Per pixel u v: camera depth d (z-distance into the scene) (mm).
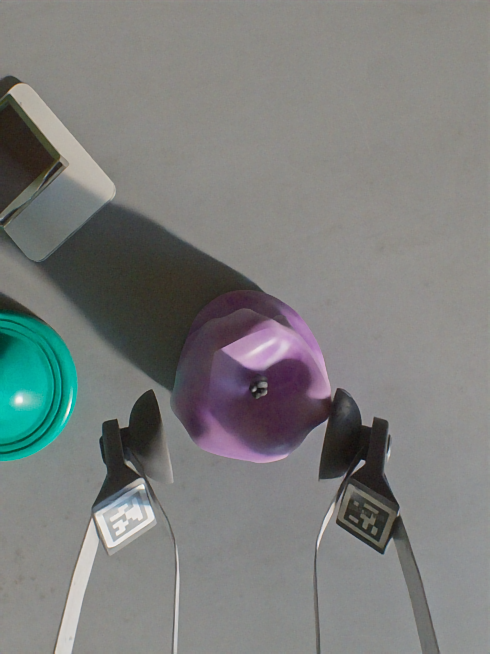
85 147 288
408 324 275
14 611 293
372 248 277
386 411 277
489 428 273
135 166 286
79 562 132
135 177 286
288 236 280
